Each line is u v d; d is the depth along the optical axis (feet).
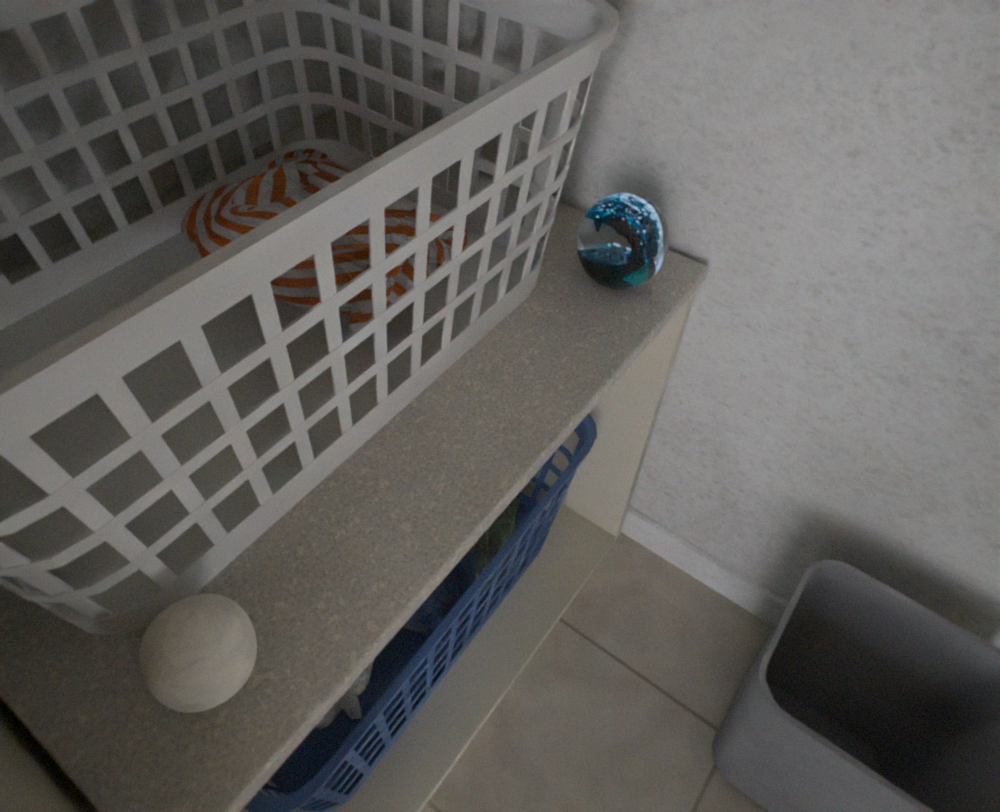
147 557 1.326
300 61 2.457
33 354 1.991
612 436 3.191
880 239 2.035
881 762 3.044
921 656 2.625
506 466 1.812
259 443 1.815
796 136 2.003
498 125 1.506
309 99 2.540
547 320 2.187
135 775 1.311
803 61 1.874
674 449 3.166
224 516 1.668
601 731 3.114
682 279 2.346
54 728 1.360
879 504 2.637
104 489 1.705
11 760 1.210
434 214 2.039
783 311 2.381
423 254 1.551
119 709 1.387
